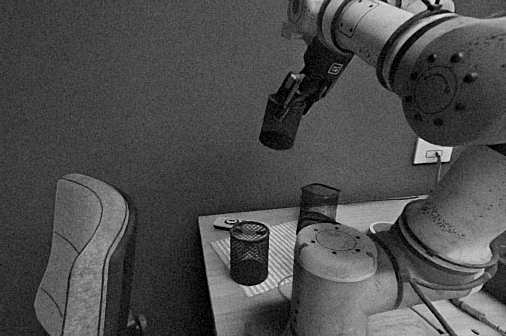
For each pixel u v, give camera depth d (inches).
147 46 27.95
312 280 12.21
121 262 14.37
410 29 8.88
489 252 12.60
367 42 10.31
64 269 23.92
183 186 32.93
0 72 26.18
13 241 30.58
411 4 13.45
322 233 13.60
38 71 26.64
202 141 31.88
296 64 31.72
